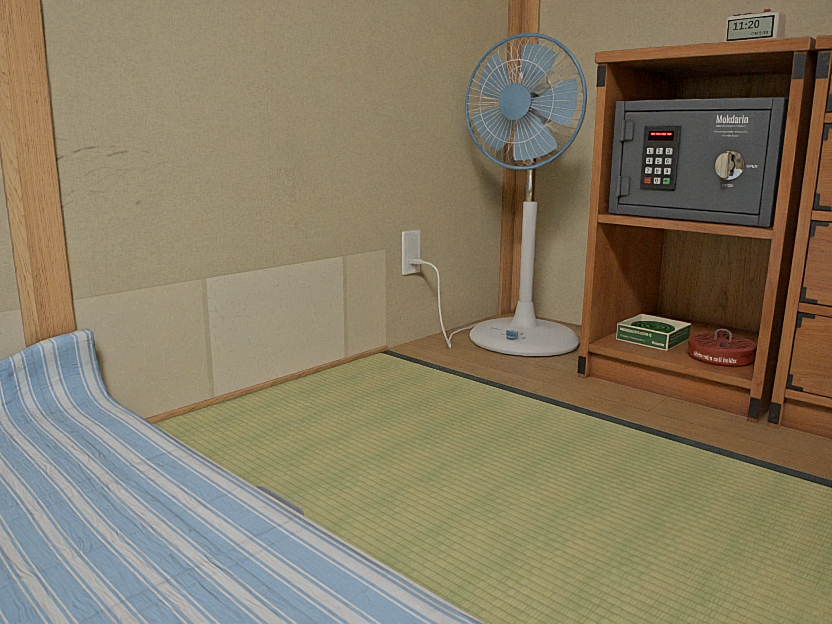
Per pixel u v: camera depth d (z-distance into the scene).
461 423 1.346
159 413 1.351
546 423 1.347
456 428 1.323
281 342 1.555
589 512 1.019
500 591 0.837
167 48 1.230
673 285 1.822
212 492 0.865
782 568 0.874
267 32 1.382
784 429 1.312
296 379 1.591
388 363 1.710
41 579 0.682
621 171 1.473
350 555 0.735
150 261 1.281
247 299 1.464
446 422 1.351
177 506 0.830
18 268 1.095
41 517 0.798
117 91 1.176
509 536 0.957
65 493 0.855
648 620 0.781
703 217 1.366
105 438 1.018
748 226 1.312
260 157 1.425
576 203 2.009
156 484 0.883
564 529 0.974
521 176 2.112
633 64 1.439
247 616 0.636
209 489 0.873
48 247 1.125
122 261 1.239
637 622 0.778
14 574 0.688
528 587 0.844
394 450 1.227
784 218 1.237
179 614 0.636
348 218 1.643
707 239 1.736
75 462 0.940
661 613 0.793
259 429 1.312
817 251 1.212
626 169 1.464
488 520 0.998
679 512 1.016
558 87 1.636
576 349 1.831
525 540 0.947
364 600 0.661
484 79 1.690
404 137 1.739
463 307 2.058
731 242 1.695
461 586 0.847
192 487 0.877
